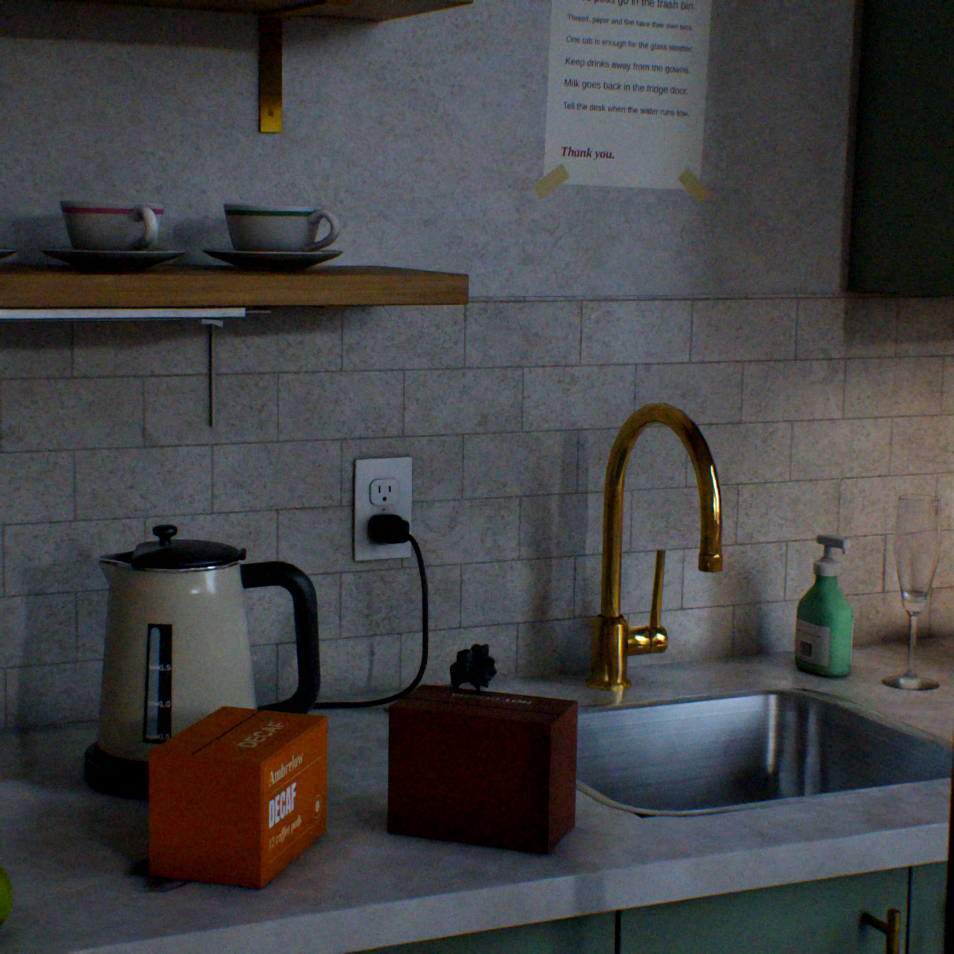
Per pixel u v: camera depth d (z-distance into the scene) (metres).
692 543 2.350
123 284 1.782
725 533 2.368
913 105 2.274
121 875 1.598
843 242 2.393
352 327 2.123
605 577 2.217
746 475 2.369
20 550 2.003
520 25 2.169
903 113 2.291
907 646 2.473
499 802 1.671
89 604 2.042
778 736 2.233
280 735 1.630
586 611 2.301
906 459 2.467
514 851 1.670
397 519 2.142
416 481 2.182
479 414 2.204
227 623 1.818
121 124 1.996
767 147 2.328
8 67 1.941
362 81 2.100
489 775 1.670
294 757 1.620
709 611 2.375
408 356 2.156
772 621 2.416
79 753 1.940
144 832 1.705
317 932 1.521
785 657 2.400
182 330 2.042
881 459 2.451
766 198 2.338
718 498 2.013
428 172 2.147
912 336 2.443
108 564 1.826
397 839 1.695
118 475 2.035
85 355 2.002
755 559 2.392
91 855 1.645
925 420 2.471
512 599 2.256
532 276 2.220
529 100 2.187
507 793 1.667
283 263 1.908
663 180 2.274
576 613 2.296
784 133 2.335
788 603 2.423
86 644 2.047
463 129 2.158
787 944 1.750
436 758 1.685
